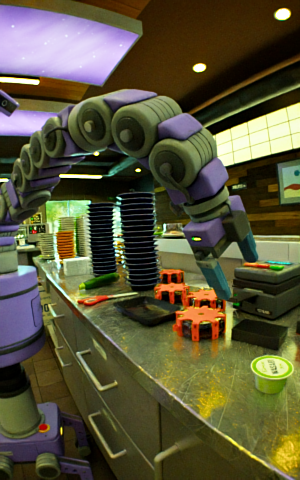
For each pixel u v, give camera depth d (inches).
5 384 25.90
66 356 44.82
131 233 33.76
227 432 8.62
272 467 6.25
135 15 60.76
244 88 99.48
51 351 82.80
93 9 51.14
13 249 29.12
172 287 29.97
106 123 11.96
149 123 10.59
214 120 124.59
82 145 14.43
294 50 72.56
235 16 59.73
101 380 24.82
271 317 20.25
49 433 27.40
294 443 7.09
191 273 46.01
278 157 116.18
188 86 110.05
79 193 327.36
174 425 12.59
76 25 53.25
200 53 82.81
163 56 85.35
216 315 19.39
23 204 23.32
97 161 243.16
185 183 11.54
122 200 33.62
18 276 25.08
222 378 12.89
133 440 18.78
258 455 7.00
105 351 22.16
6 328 23.30
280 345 15.37
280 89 86.55
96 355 25.14
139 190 342.07
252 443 7.70
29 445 25.26
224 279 13.75
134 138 11.38
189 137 11.10
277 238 37.67
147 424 15.82
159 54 83.94
